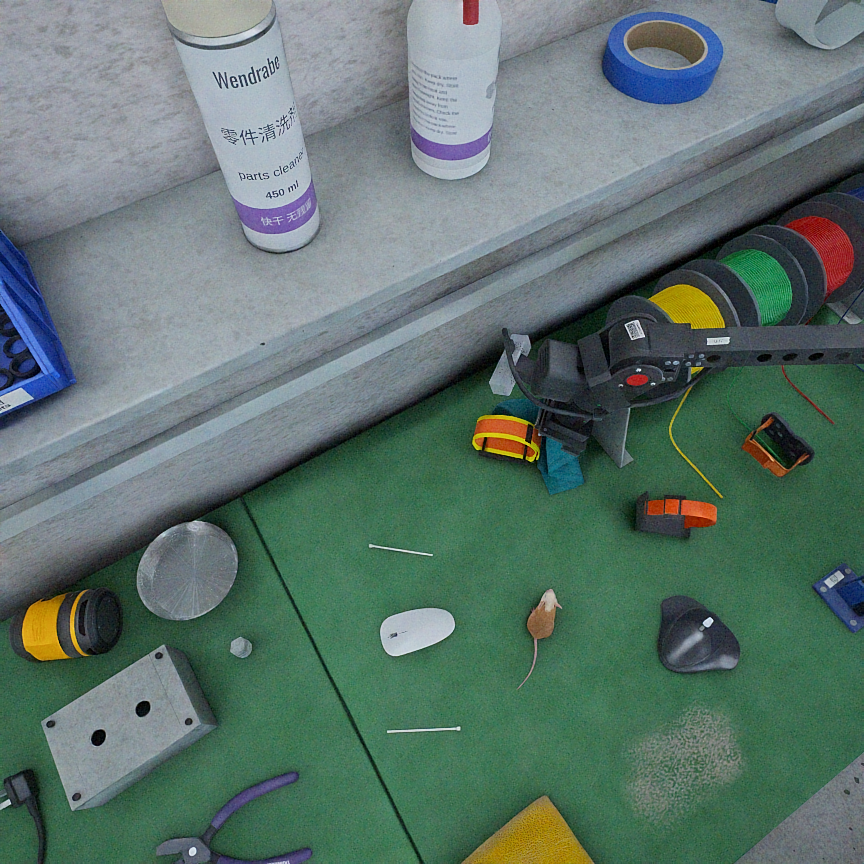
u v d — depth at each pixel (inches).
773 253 35.19
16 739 33.13
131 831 31.20
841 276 36.83
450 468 40.52
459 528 38.61
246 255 19.91
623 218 38.55
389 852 30.80
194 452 34.54
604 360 28.07
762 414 42.41
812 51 25.01
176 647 35.31
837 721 33.56
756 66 24.55
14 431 16.94
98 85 17.73
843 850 57.05
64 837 31.08
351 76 21.75
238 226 20.51
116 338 18.39
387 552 37.90
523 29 24.10
